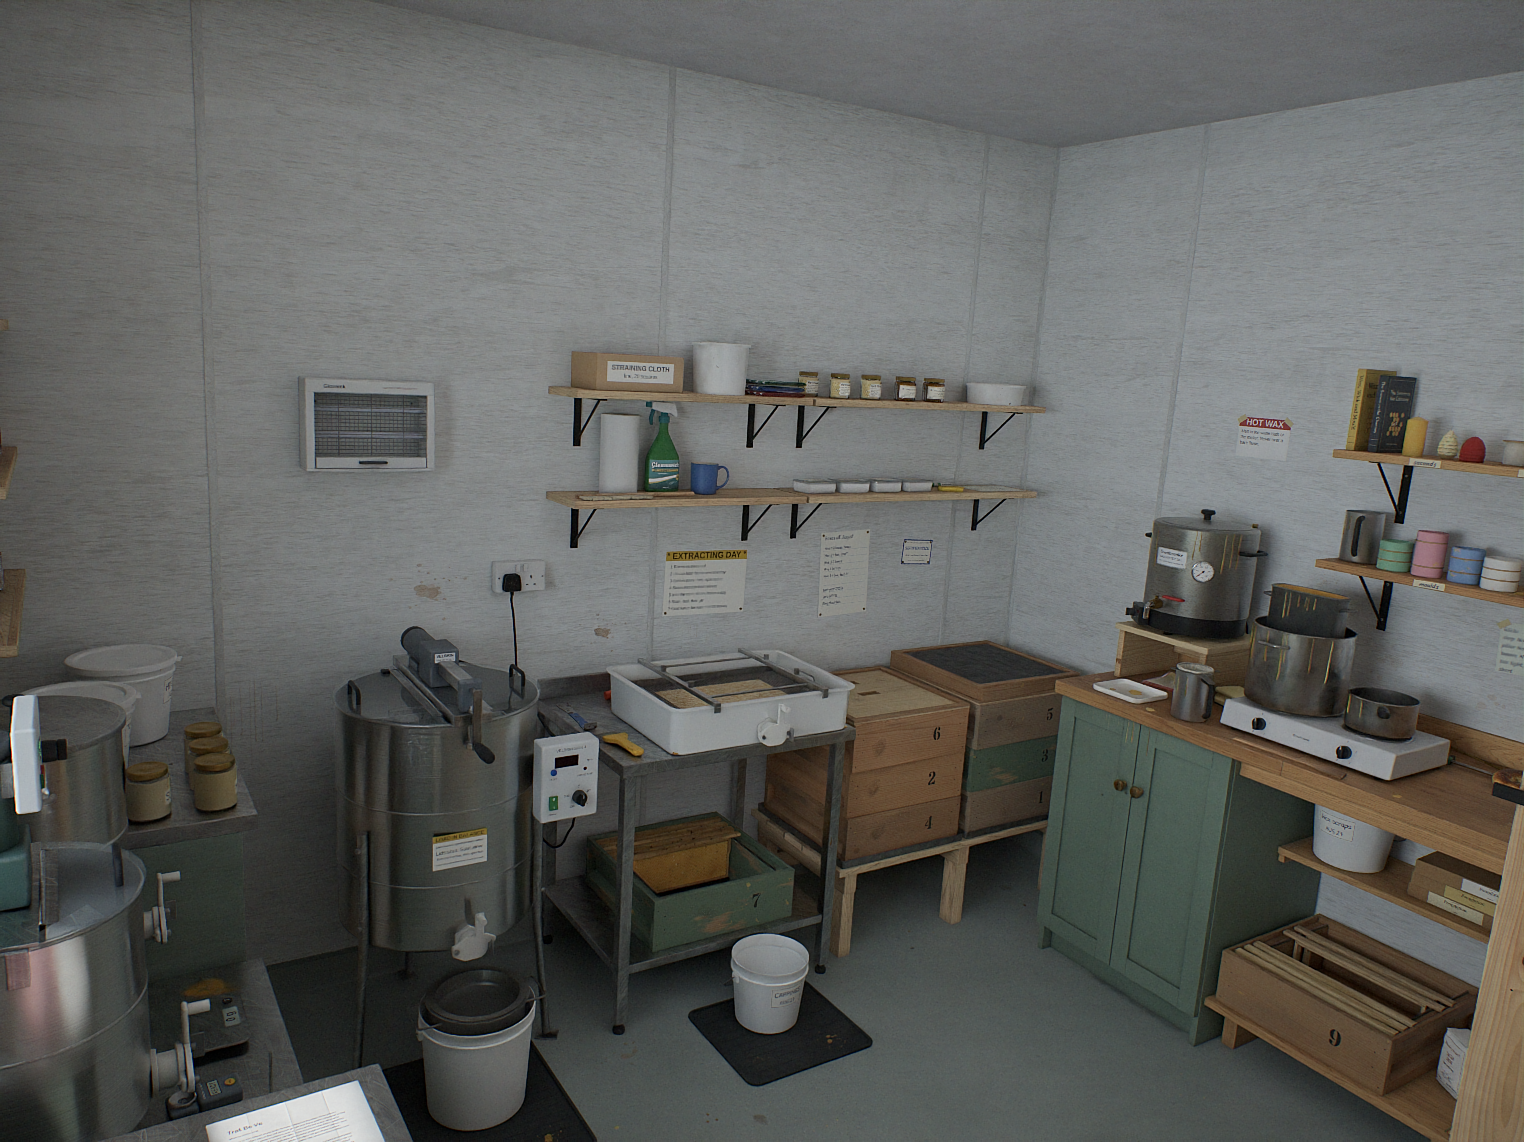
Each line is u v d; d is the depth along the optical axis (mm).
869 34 2721
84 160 2449
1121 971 3242
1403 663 3022
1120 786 3170
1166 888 3101
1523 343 2734
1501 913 1487
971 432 3996
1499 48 2539
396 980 3162
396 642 3028
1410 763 2660
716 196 3279
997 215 3864
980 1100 2789
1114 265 3771
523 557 3177
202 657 2774
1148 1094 2851
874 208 3586
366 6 2687
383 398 2878
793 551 3678
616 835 3409
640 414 3285
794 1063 2886
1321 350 3171
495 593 3153
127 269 2531
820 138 3429
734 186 3304
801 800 3548
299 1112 1366
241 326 2677
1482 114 2785
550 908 3380
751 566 3601
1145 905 3166
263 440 2752
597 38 2892
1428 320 2920
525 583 3150
